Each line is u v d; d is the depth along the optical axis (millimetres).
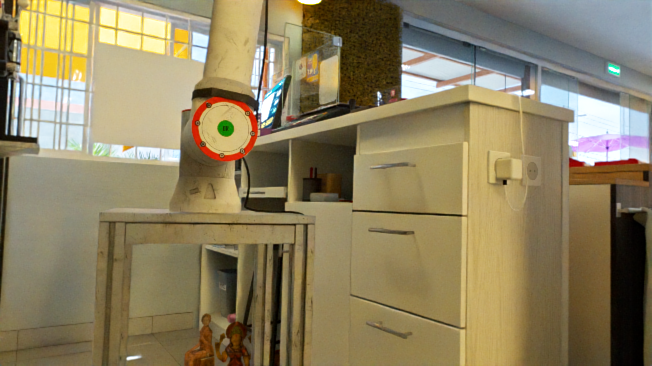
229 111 824
